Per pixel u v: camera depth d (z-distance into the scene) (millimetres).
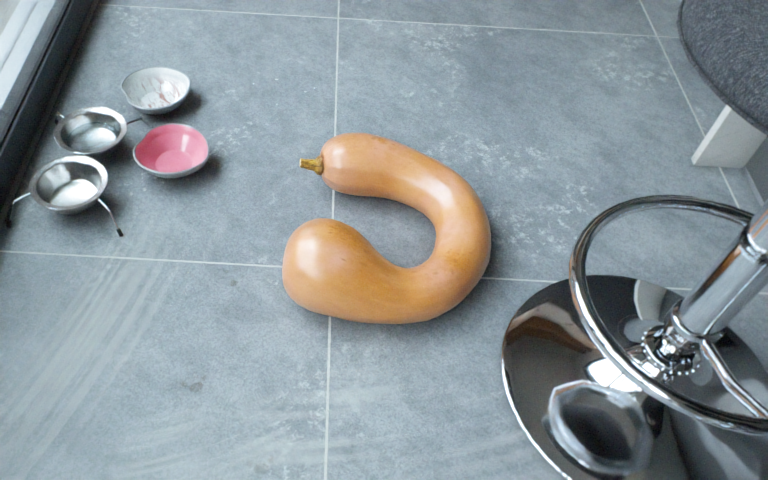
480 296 1149
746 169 1352
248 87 1474
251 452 964
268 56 1546
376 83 1499
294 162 1334
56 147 1335
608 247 1228
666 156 1386
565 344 1050
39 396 1005
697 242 1244
